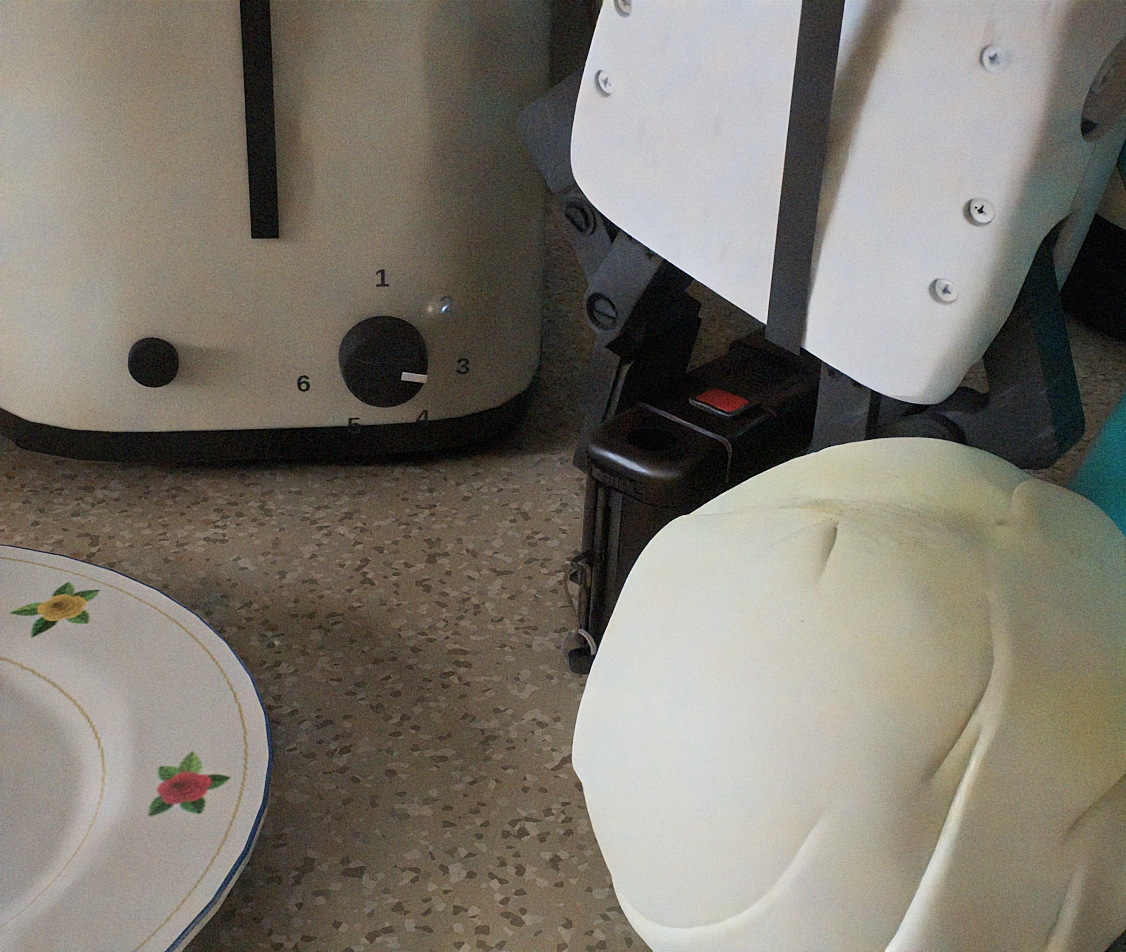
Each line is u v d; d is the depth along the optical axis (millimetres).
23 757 373
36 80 433
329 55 438
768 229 346
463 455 510
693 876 289
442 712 404
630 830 299
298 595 443
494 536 472
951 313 330
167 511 475
